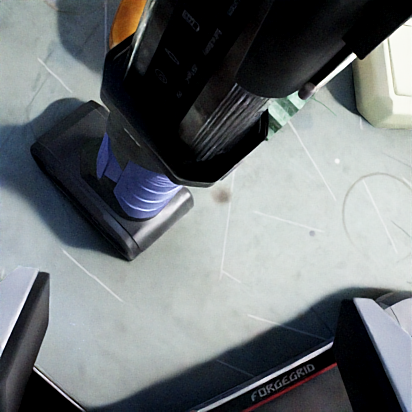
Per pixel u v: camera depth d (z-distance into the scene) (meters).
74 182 0.399
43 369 0.403
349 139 0.485
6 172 0.422
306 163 0.472
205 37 0.190
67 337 0.411
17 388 0.091
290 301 0.449
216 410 0.387
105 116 0.418
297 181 0.468
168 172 0.262
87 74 0.448
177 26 0.198
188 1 0.184
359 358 0.102
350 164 0.481
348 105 0.490
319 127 0.481
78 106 0.442
